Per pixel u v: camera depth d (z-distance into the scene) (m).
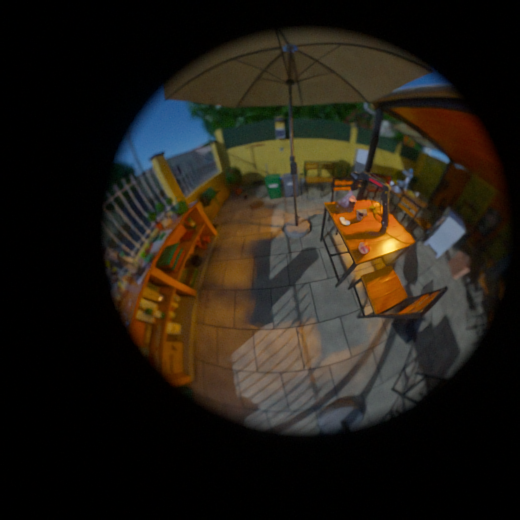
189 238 1.090
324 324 0.920
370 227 0.951
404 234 0.892
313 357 0.665
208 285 1.109
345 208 1.163
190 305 0.777
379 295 0.739
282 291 1.187
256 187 3.370
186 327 0.566
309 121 2.300
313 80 0.615
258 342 0.741
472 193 1.315
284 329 0.876
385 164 3.594
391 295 0.721
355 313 0.981
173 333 0.391
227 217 2.209
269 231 1.894
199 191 1.686
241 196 2.942
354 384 0.398
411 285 1.110
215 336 0.673
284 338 0.805
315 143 2.829
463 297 0.636
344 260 1.496
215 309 0.907
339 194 2.945
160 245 0.554
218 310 0.908
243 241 1.718
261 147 2.603
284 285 1.242
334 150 3.071
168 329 0.359
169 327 0.384
